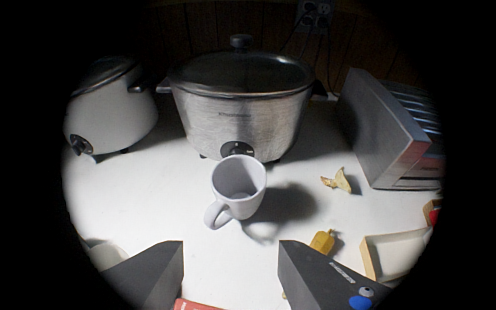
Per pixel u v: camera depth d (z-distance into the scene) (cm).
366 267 24.1
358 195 34.5
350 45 53.5
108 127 33.9
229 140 31.8
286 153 39.4
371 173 33.7
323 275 7.0
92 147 35.5
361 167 37.5
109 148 37.2
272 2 46.2
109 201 31.3
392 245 26.9
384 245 27.0
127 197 32.3
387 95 33.1
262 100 25.8
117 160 38.6
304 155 41.7
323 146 44.1
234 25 51.7
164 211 30.9
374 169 32.8
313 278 6.8
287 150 38.0
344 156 42.0
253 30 52.7
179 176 36.3
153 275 6.5
